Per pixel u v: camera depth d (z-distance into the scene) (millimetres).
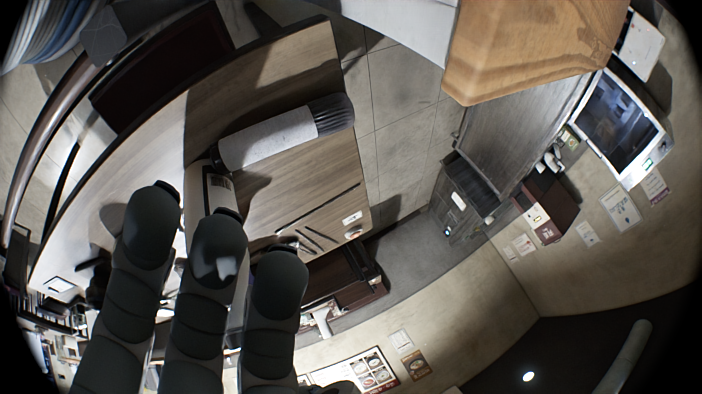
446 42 128
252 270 519
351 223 661
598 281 1074
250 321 76
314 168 394
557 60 147
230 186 265
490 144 1631
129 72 271
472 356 2085
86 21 215
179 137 221
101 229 215
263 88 239
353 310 2730
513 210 2249
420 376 2080
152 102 350
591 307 1134
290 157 345
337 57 254
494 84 123
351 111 269
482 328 2285
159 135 202
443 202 2657
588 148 1051
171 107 190
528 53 114
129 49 396
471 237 3066
